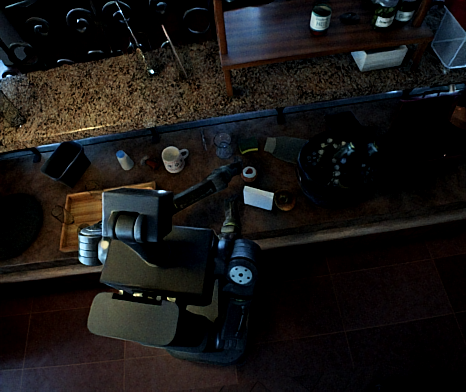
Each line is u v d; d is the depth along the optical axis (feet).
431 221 4.647
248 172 4.662
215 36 4.010
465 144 4.782
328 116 5.079
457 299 5.540
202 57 3.827
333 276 5.973
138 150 5.345
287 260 6.207
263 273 6.135
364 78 3.418
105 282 2.482
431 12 3.844
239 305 2.748
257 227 4.491
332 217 4.448
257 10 3.454
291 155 4.993
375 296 5.725
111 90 3.716
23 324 6.099
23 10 9.616
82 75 3.901
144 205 1.969
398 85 3.413
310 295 5.855
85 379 5.536
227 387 5.281
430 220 4.642
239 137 5.262
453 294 5.588
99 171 5.222
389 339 5.367
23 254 4.646
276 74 3.570
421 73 3.377
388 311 5.581
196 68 3.745
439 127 4.648
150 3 3.530
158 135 5.425
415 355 5.205
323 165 3.840
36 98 3.794
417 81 3.386
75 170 5.015
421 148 4.789
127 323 2.122
